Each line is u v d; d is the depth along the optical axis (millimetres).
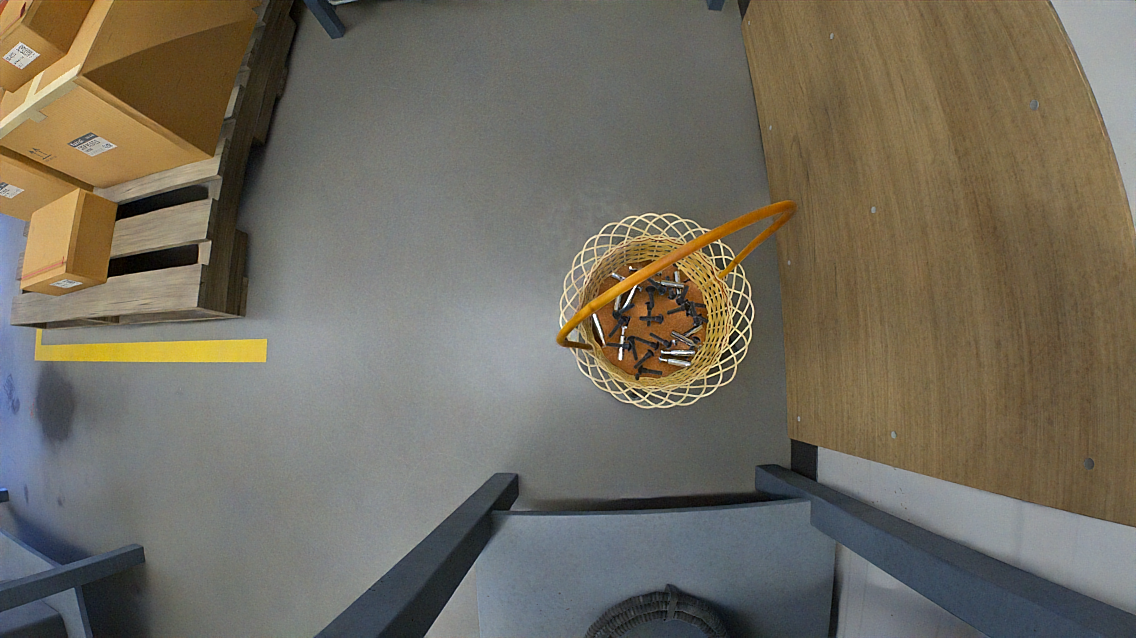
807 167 634
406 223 812
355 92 851
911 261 409
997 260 289
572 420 768
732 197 806
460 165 823
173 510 757
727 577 525
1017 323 270
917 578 308
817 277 631
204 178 693
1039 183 234
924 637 355
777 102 715
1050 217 228
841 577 550
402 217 814
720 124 824
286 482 762
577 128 827
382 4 879
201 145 655
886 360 462
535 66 845
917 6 326
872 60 425
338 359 787
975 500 320
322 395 780
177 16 516
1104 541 177
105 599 728
